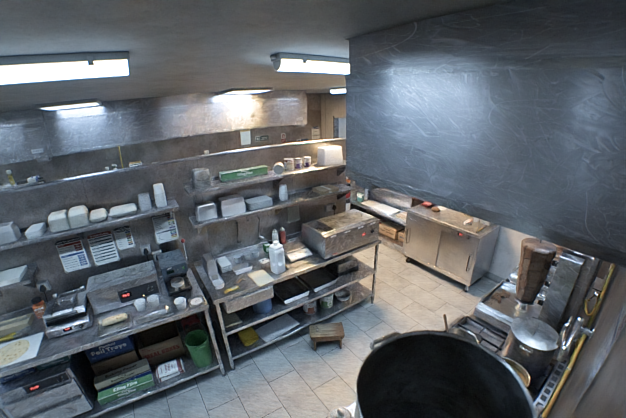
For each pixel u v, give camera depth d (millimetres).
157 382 2252
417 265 4411
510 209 729
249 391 2408
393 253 4809
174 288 2343
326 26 916
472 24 686
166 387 2229
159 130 3703
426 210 4131
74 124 3072
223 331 2449
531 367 1384
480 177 787
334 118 6160
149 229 2463
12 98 1745
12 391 1554
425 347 540
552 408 1160
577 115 542
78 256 2153
